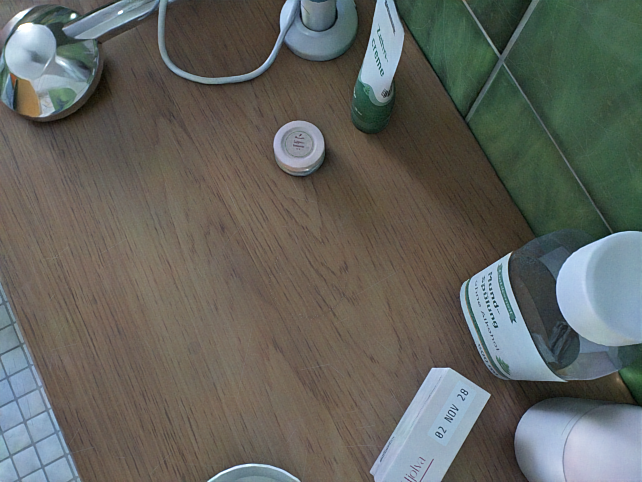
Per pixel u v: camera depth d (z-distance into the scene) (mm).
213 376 462
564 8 325
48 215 490
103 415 456
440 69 509
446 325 471
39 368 463
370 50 424
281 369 463
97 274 479
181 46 523
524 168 453
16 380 1259
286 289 477
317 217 490
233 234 487
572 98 356
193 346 467
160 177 497
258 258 482
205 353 466
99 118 509
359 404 458
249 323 471
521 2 359
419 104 512
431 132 506
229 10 531
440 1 453
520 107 417
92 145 503
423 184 496
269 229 487
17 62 480
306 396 459
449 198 493
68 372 463
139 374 462
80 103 494
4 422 1240
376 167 499
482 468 448
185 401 458
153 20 529
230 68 519
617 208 366
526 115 414
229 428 454
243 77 511
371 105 451
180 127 507
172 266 481
